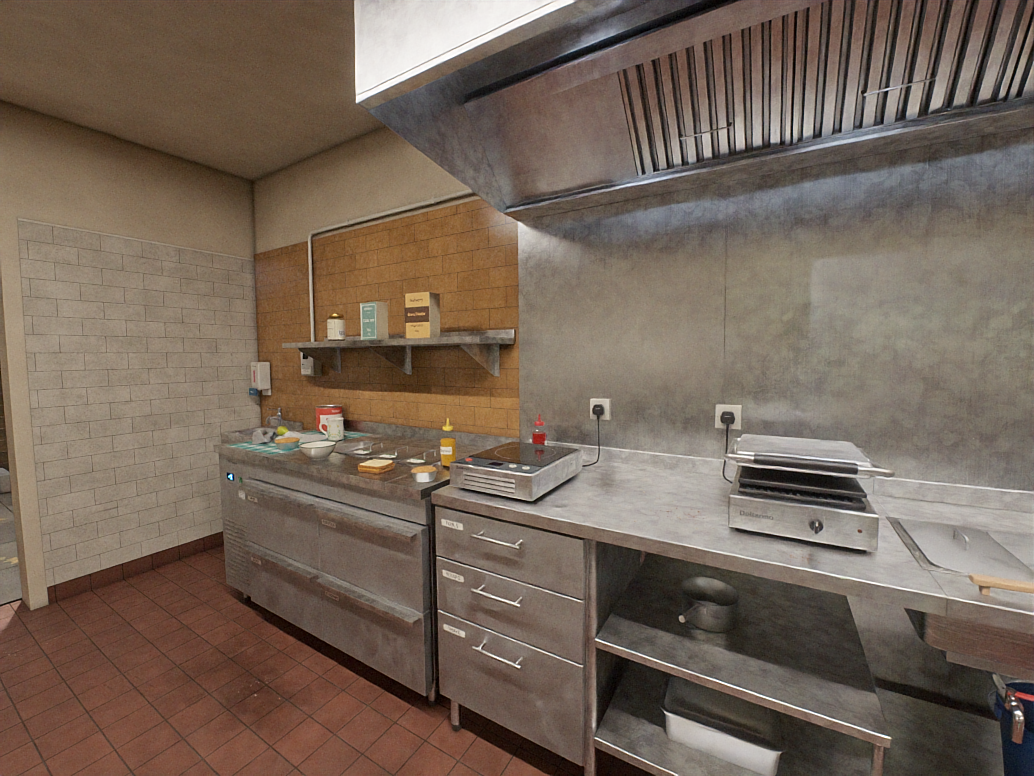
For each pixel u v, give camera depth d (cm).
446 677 147.4
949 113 115.7
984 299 122.0
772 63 122.4
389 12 113.0
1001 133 117.9
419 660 152.7
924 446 131.0
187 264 282.5
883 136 121.4
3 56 177.6
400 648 157.5
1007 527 109.0
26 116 216.4
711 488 145.9
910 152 128.5
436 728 153.3
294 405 303.1
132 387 259.1
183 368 282.3
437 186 226.2
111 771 134.9
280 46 178.4
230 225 305.1
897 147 127.8
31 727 150.5
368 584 164.8
